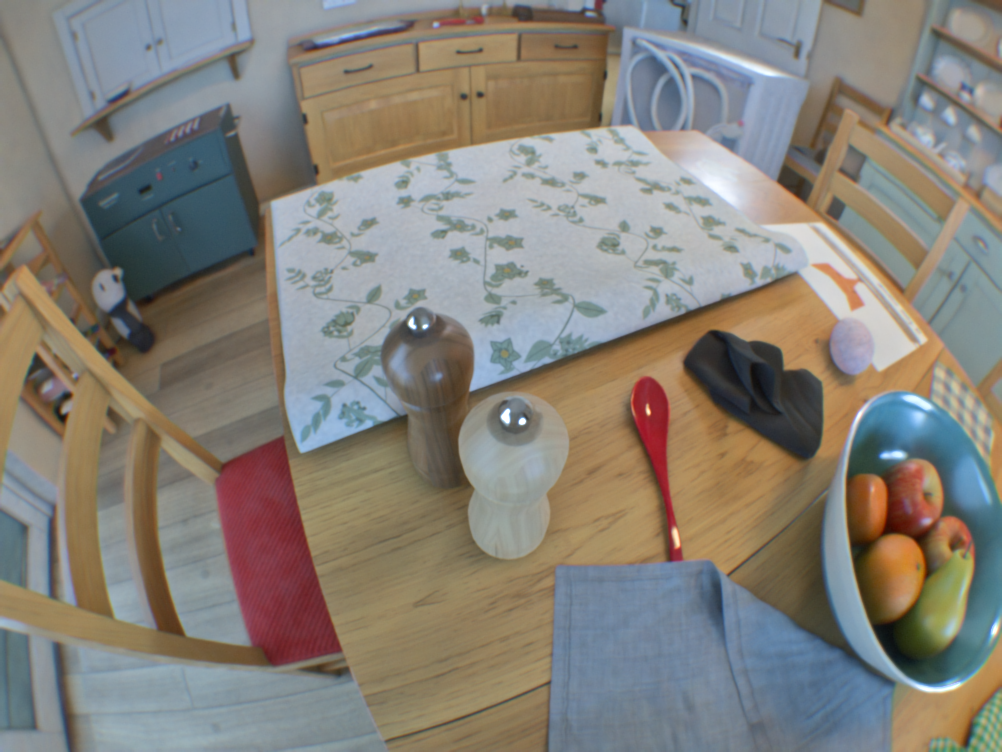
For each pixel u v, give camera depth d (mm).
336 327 419
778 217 612
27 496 781
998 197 750
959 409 367
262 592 521
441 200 565
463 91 1532
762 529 308
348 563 293
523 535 265
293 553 565
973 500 229
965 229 904
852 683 202
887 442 302
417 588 285
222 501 607
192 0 939
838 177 758
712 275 446
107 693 595
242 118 1521
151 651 263
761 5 1480
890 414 288
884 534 261
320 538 303
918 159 1006
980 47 578
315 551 296
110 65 913
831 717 193
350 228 527
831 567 225
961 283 1002
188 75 1204
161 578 378
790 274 516
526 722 226
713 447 357
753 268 464
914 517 231
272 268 497
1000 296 821
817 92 1610
